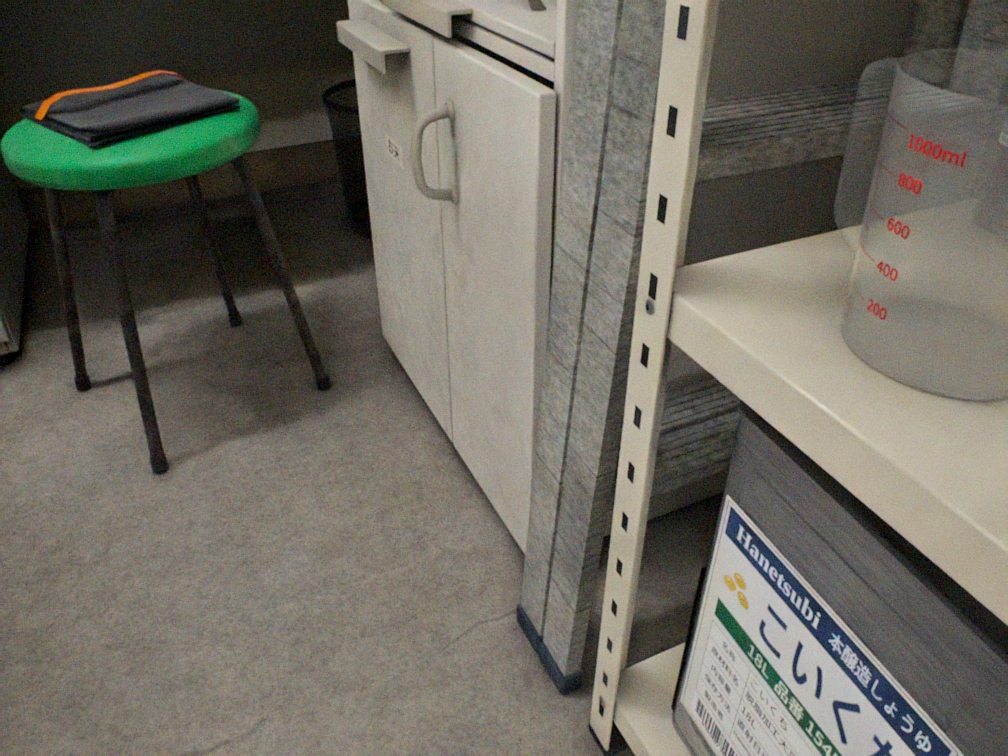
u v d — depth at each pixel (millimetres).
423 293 1035
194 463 1109
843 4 689
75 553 970
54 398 1236
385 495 1056
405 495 1056
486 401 910
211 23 1653
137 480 1080
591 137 555
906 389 386
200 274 1577
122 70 1627
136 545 982
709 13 409
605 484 660
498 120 689
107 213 935
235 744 767
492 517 1023
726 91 684
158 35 1622
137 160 894
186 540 989
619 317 569
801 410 389
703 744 641
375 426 1177
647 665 738
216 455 1123
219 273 1328
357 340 1373
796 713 503
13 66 1538
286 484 1074
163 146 912
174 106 974
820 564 452
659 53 469
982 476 334
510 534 998
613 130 529
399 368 1302
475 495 1056
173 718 789
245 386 1261
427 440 1150
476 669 838
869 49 729
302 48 1759
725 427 744
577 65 553
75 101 1005
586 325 615
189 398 1235
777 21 668
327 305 1473
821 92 640
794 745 513
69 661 842
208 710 796
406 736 775
